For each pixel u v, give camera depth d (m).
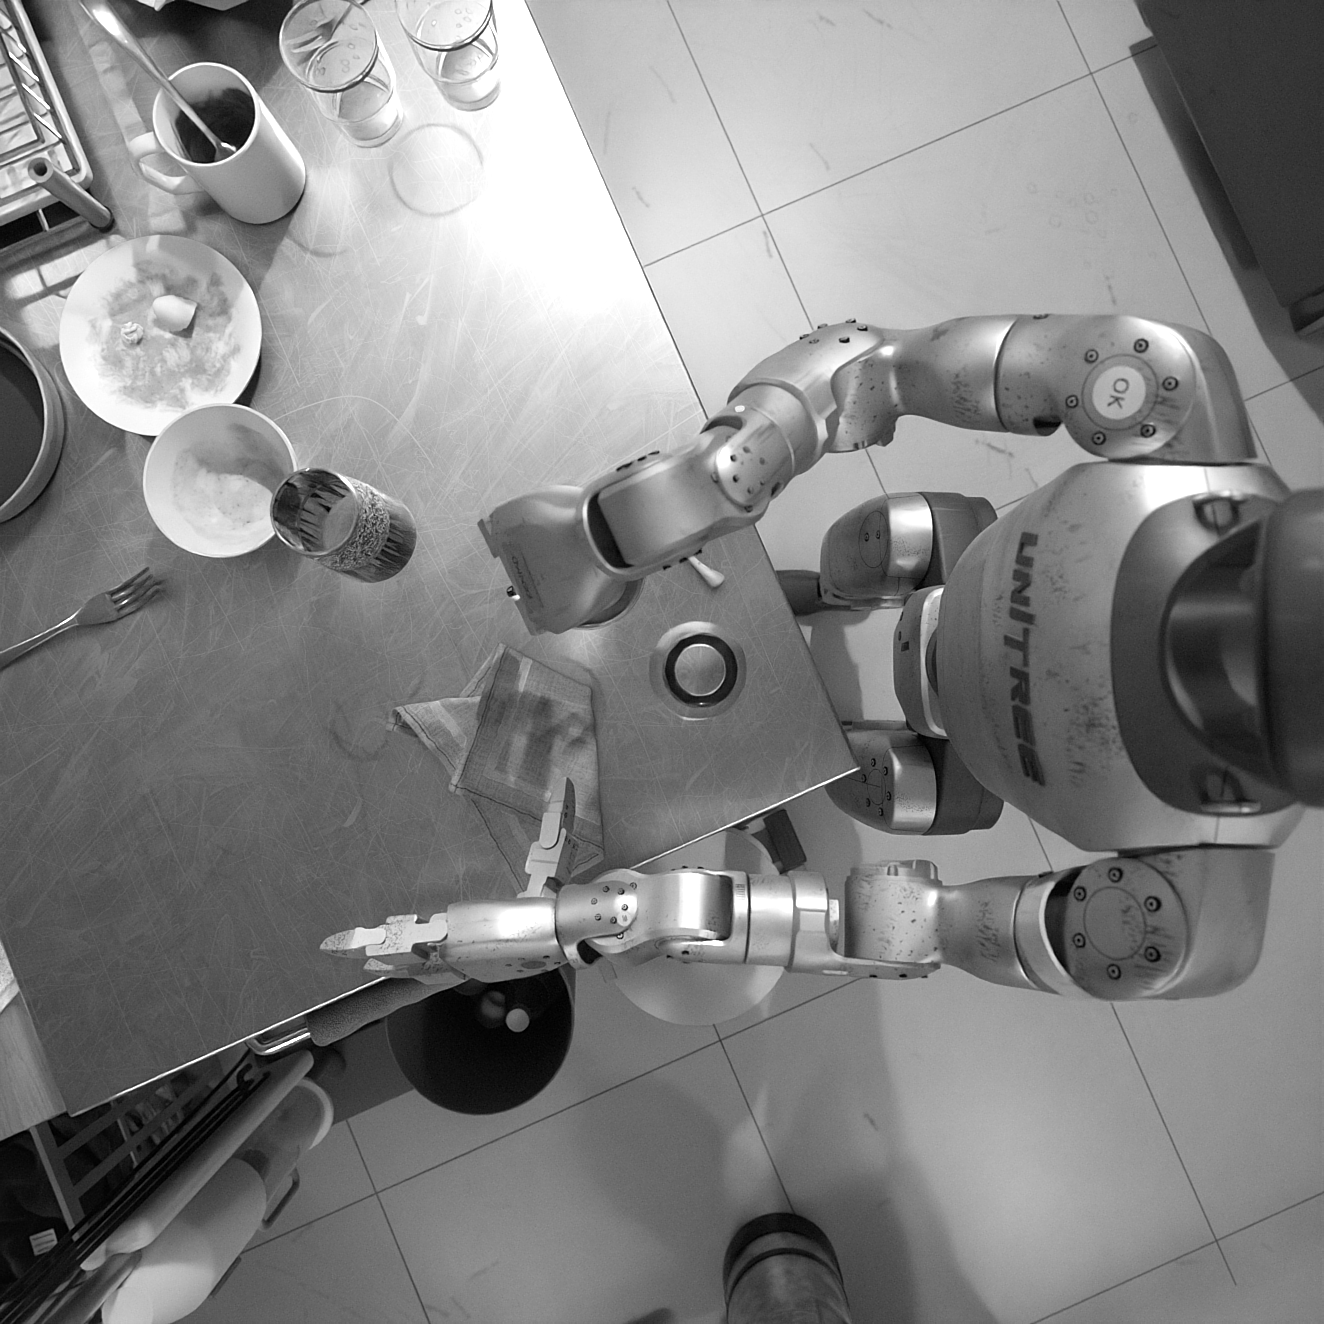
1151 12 1.549
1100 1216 1.569
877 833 1.595
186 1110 1.575
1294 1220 1.569
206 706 0.806
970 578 0.651
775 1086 1.579
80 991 0.797
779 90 1.645
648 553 0.510
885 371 0.605
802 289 1.631
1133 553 0.483
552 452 0.814
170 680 0.807
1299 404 1.622
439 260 0.821
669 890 0.650
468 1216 1.571
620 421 0.815
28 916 0.799
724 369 1.626
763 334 1.628
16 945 0.798
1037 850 1.593
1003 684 0.559
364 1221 1.571
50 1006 0.796
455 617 0.809
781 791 0.802
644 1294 1.566
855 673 1.605
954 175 1.638
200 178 0.747
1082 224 1.635
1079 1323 1.563
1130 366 0.491
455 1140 1.576
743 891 0.647
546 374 0.817
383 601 0.809
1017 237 1.634
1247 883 0.483
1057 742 0.516
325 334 0.818
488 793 0.800
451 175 0.824
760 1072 1.580
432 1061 1.365
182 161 0.727
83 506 0.813
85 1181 1.174
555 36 1.649
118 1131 1.387
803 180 1.638
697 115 1.643
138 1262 0.977
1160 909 0.479
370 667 0.807
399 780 0.803
